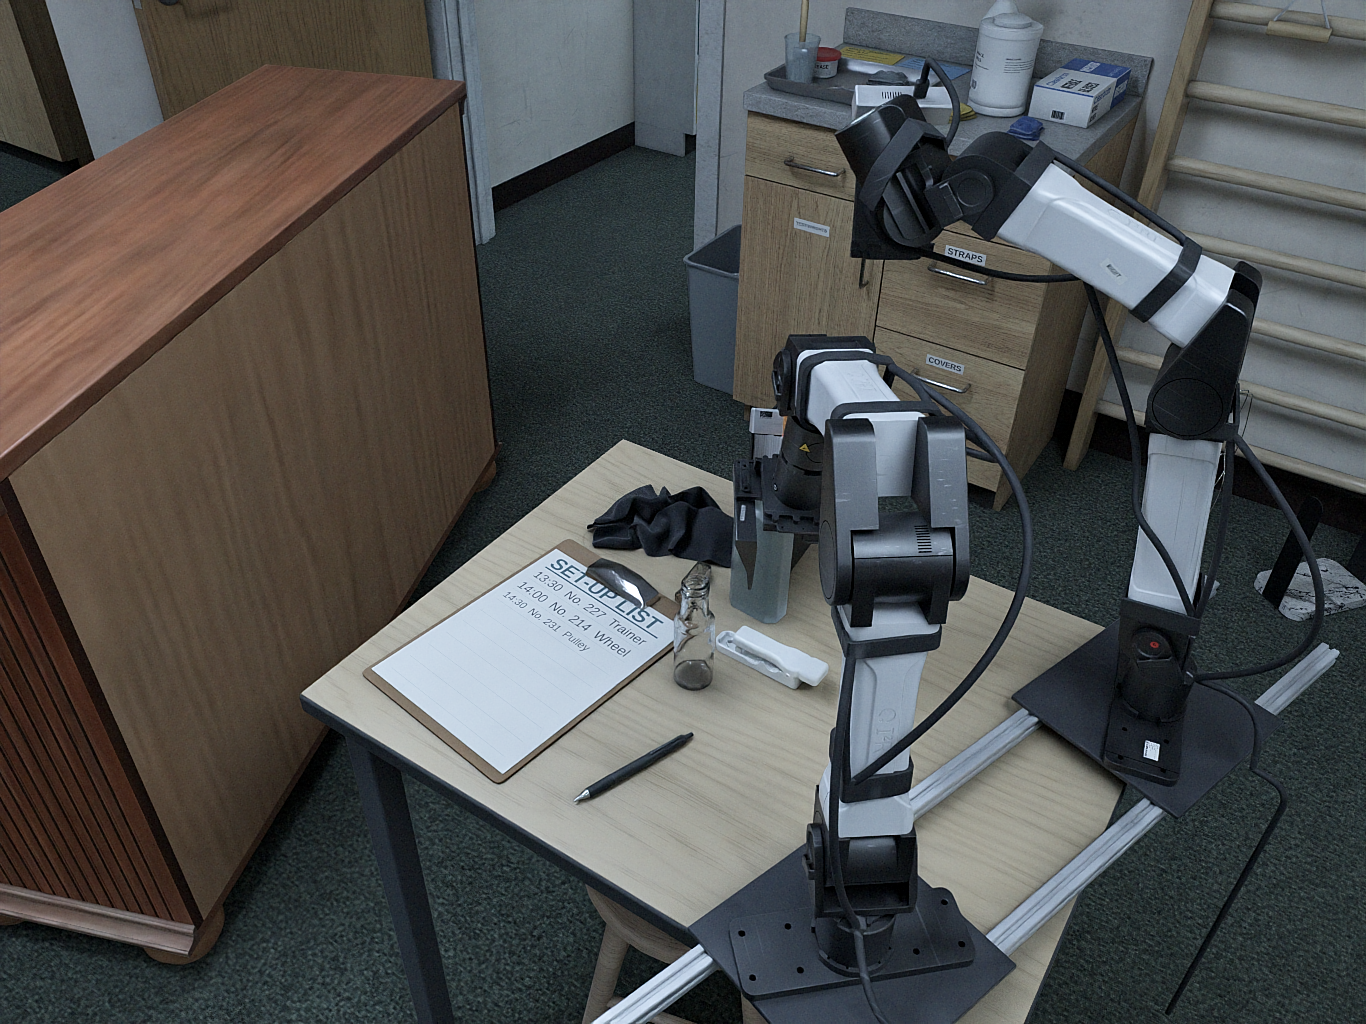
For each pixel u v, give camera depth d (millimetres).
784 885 978
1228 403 894
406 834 1349
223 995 1706
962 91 2432
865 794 811
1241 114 2343
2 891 1727
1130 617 1060
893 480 767
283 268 1659
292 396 1737
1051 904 974
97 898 1693
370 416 2017
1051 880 993
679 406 3069
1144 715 1122
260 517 1695
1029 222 908
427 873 1882
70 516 1285
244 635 1698
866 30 2680
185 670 1557
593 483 1494
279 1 2899
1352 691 2250
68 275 1510
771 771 1112
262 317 1622
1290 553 2371
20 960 1747
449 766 1110
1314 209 2358
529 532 1409
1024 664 1236
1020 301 2323
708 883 1009
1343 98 2229
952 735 1152
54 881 1689
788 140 2433
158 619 1479
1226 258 2507
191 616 1553
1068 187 907
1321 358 2503
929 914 946
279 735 1851
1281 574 2406
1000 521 2679
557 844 1039
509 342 3341
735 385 2881
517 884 1868
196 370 1483
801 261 2574
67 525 1283
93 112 2731
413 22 3299
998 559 2565
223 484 1584
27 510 1218
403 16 3260
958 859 1033
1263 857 1932
